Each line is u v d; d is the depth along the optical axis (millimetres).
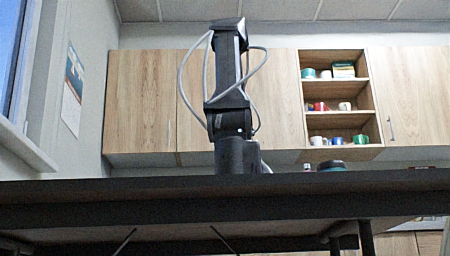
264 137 2705
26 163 1526
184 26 3369
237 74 859
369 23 3457
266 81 2854
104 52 2798
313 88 2988
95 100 2536
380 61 2951
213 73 2859
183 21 3361
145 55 2887
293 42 3359
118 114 2720
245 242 1156
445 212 697
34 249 1083
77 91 2160
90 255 1126
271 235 1132
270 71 2884
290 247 1156
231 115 800
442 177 644
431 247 2239
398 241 2243
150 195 659
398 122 2785
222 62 876
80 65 2224
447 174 646
